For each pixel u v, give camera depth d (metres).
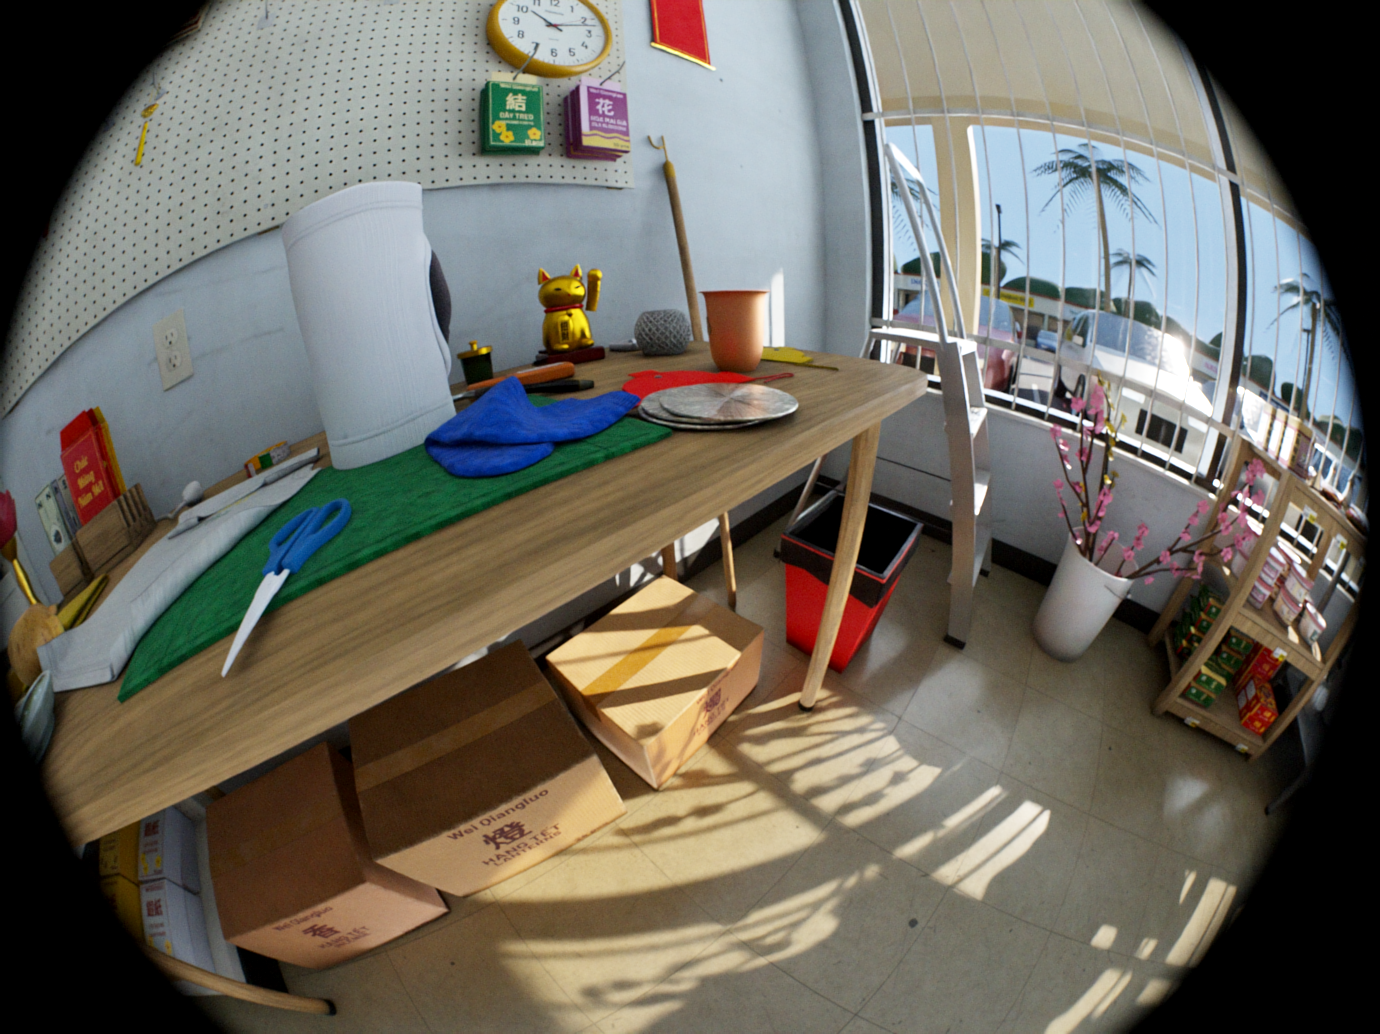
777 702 0.862
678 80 0.599
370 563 0.141
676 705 0.650
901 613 1.060
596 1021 0.253
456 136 0.399
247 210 0.220
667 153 0.691
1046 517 0.976
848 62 0.706
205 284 0.226
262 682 0.078
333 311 0.192
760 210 0.949
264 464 0.329
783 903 0.453
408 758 0.455
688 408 0.260
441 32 0.243
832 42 0.673
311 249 0.161
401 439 0.261
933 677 0.841
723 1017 0.262
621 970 0.352
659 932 0.422
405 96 0.295
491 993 0.270
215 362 0.291
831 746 0.737
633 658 0.751
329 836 0.314
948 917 0.334
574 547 0.148
